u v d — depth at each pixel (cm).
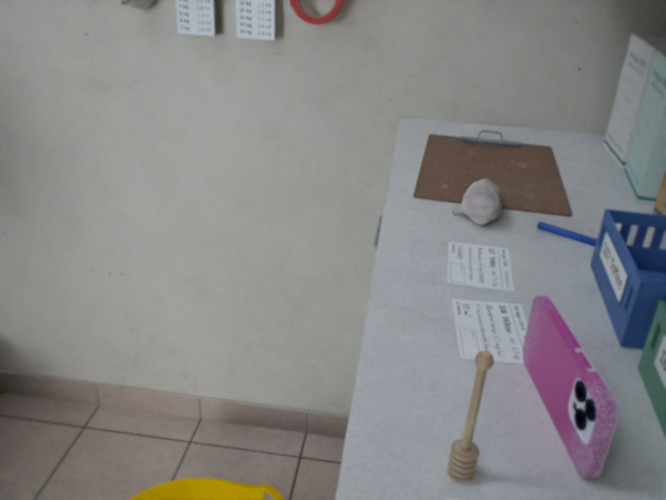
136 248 154.6
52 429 171.0
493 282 71.3
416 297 67.9
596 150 116.1
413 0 119.8
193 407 175.1
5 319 171.1
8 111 142.4
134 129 140.1
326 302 154.1
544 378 53.1
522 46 120.9
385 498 44.1
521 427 51.0
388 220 85.1
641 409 53.5
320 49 126.5
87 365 174.7
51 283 163.2
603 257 70.3
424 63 124.9
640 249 73.8
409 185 96.7
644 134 95.7
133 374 173.8
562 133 124.8
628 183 100.7
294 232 146.4
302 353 162.3
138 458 163.3
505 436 50.0
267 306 157.1
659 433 51.0
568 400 47.9
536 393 54.8
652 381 54.5
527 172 103.2
